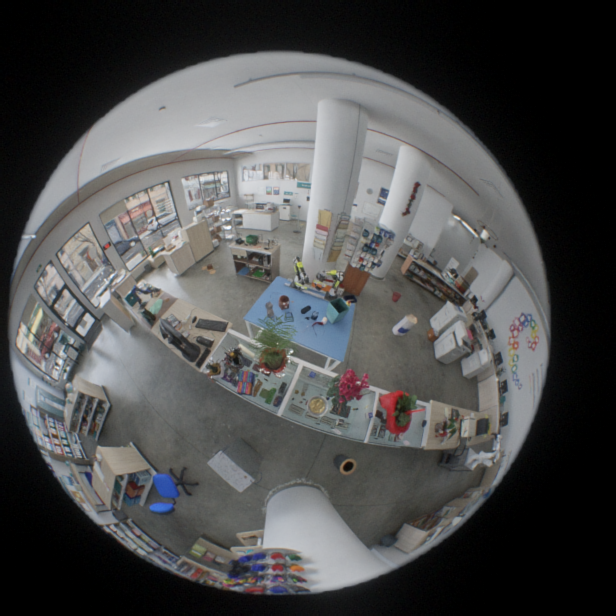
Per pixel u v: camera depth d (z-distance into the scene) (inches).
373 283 148.52
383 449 55.49
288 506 28.93
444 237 164.10
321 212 80.86
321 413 42.82
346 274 118.96
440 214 104.40
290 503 30.91
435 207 102.64
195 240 143.52
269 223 208.36
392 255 122.08
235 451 45.60
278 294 80.32
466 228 97.57
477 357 55.57
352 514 28.42
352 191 66.07
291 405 59.05
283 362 50.36
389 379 84.32
